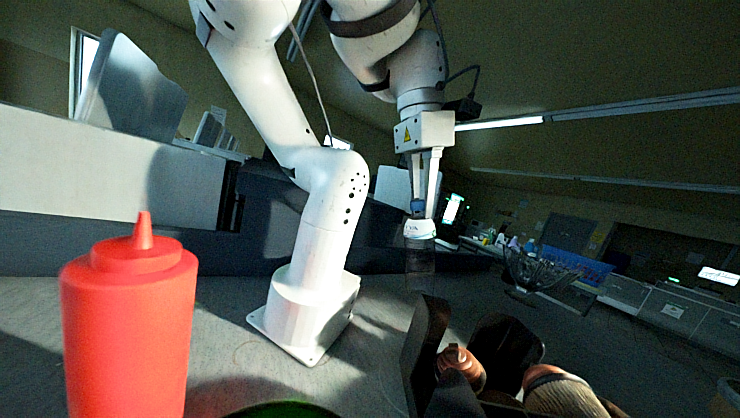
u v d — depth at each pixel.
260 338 0.249
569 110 1.966
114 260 0.090
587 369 0.380
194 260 0.126
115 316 0.089
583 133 2.305
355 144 4.538
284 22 0.155
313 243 0.241
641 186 3.201
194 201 0.338
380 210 0.477
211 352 0.211
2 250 0.209
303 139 0.297
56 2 2.035
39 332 0.175
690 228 3.592
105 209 0.282
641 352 0.531
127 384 0.101
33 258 0.223
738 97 1.217
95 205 0.275
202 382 0.181
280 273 0.284
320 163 0.235
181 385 0.135
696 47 1.097
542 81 1.743
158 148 0.293
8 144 0.220
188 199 0.333
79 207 0.267
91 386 0.093
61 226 0.228
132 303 0.092
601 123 2.027
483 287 0.711
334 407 0.195
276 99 0.257
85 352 0.089
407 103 0.284
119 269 0.092
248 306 0.296
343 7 0.194
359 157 0.237
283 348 0.242
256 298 0.319
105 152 0.265
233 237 0.337
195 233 0.306
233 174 0.514
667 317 3.671
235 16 0.142
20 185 0.234
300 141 0.294
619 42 1.215
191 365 0.192
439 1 1.331
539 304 0.699
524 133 2.768
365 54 0.245
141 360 0.102
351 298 0.297
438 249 1.181
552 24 1.246
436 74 0.265
